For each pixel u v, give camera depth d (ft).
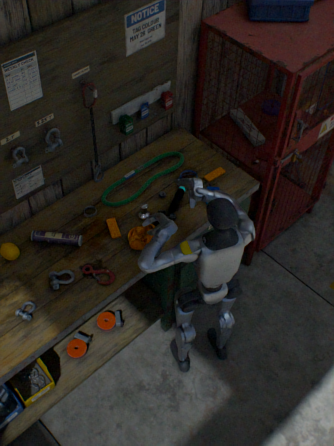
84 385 9.891
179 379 10.018
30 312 7.432
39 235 8.139
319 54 8.225
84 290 7.731
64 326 7.360
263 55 8.164
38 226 8.449
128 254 8.158
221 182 9.174
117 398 9.755
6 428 8.620
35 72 6.897
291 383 10.034
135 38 7.836
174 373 10.090
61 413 9.553
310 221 12.555
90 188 8.995
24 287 7.734
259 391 9.918
